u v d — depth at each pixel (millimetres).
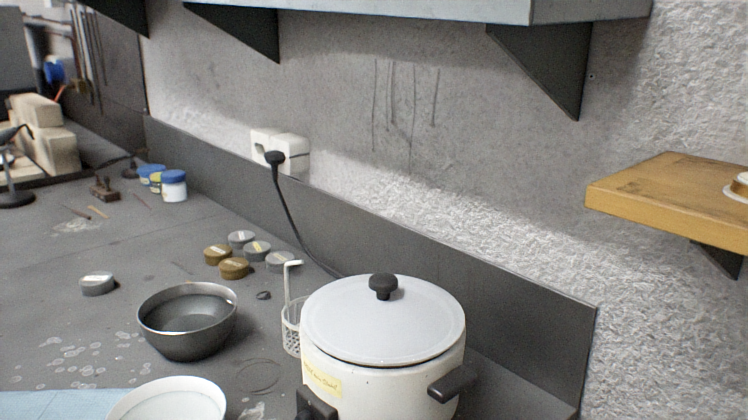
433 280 837
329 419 586
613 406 668
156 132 1509
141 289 959
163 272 1016
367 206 925
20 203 1297
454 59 721
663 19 529
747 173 436
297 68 979
